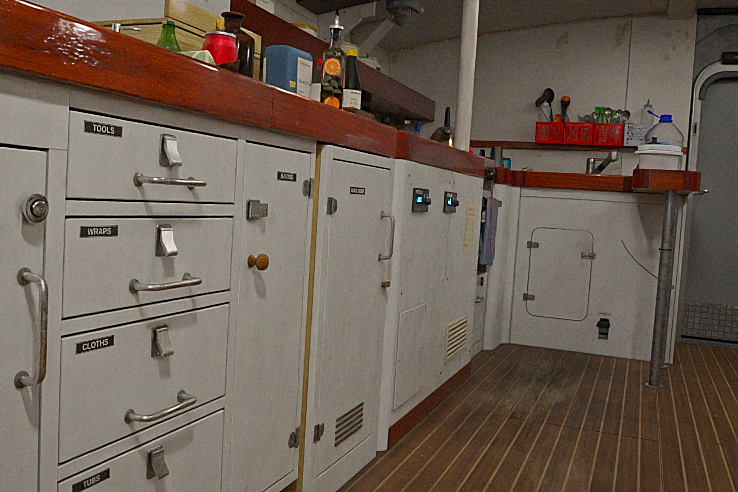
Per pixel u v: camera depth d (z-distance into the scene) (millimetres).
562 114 4402
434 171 2366
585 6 4143
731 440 2414
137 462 1087
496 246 3689
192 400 1149
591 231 3767
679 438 2408
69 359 938
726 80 4226
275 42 2739
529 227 3888
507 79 4612
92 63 907
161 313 1115
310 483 1653
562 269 3830
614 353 3744
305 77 1799
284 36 2800
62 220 908
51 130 879
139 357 1073
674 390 3081
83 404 969
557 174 3793
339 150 1656
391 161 1996
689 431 2494
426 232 2336
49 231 889
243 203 1319
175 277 1142
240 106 1245
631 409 2740
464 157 2716
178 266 1147
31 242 864
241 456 1384
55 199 894
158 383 1122
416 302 2294
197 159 1172
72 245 928
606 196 3728
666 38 4246
